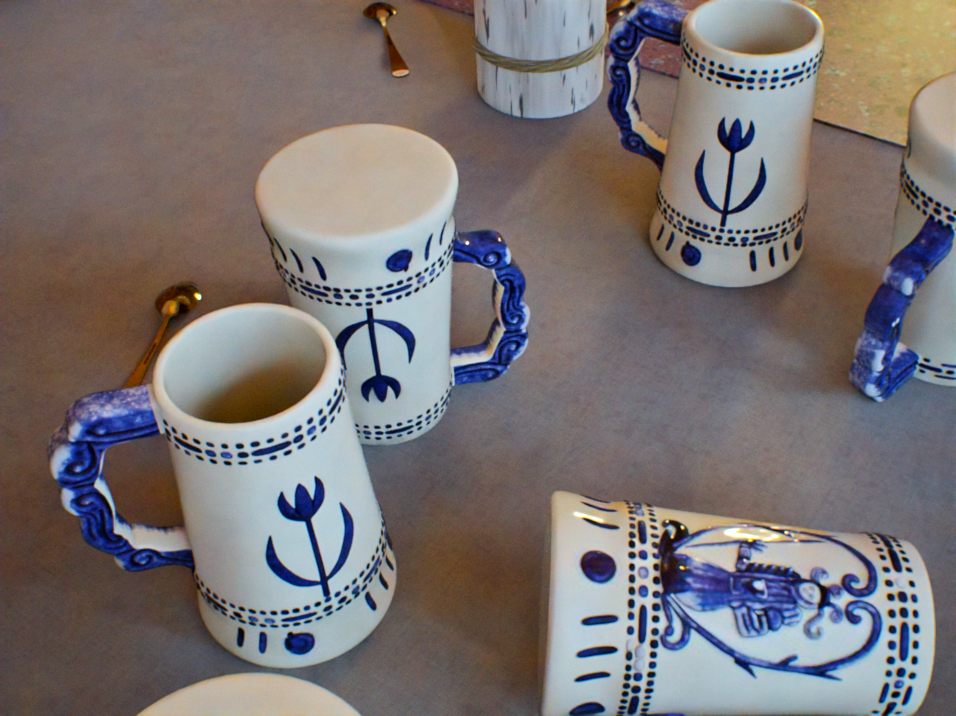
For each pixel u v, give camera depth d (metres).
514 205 0.866
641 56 1.005
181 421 0.493
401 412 0.680
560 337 0.761
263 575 0.547
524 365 0.744
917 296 0.682
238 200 0.885
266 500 0.516
